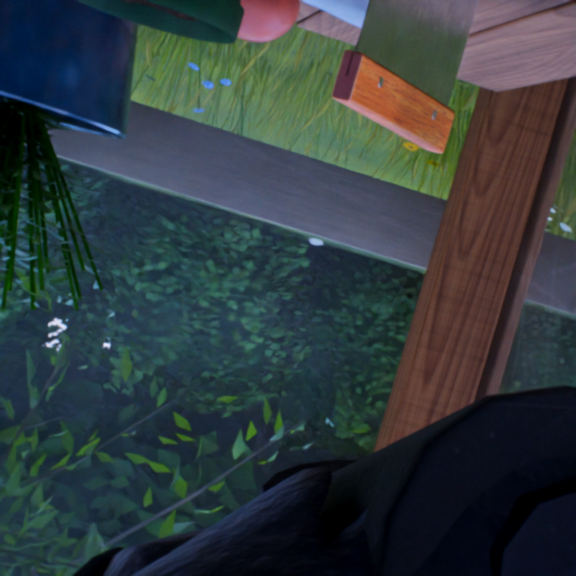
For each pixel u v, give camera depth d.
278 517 0.081
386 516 0.076
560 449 0.081
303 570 0.076
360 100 1.034
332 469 0.136
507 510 0.078
